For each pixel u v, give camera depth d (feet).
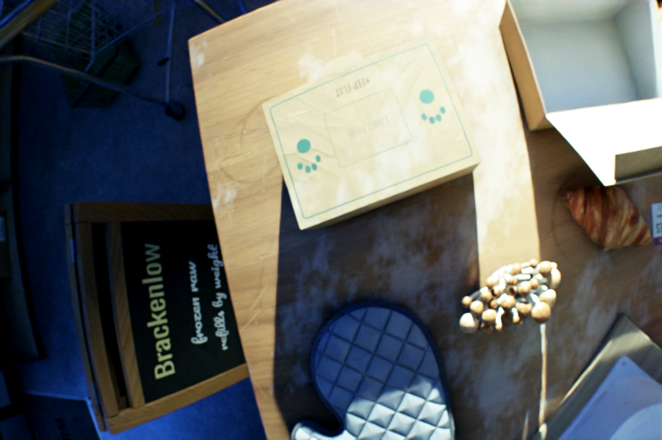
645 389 0.946
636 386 0.983
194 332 3.091
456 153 1.098
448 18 1.316
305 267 1.444
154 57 5.084
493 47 1.276
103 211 2.430
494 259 1.282
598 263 1.178
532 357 1.238
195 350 3.074
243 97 1.509
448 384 1.314
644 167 0.677
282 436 1.466
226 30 1.534
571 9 1.096
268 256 1.479
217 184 1.533
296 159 1.214
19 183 5.907
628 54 1.110
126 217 2.600
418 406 1.252
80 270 2.243
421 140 1.123
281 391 1.466
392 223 1.370
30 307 5.748
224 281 3.471
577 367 1.187
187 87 4.928
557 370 1.209
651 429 0.851
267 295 1.480
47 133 5.685
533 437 1.207
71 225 2.281
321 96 1.196
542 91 1.229
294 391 1.453
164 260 2.903
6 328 5.762
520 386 1.245
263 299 1.484
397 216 1.366
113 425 2.234
